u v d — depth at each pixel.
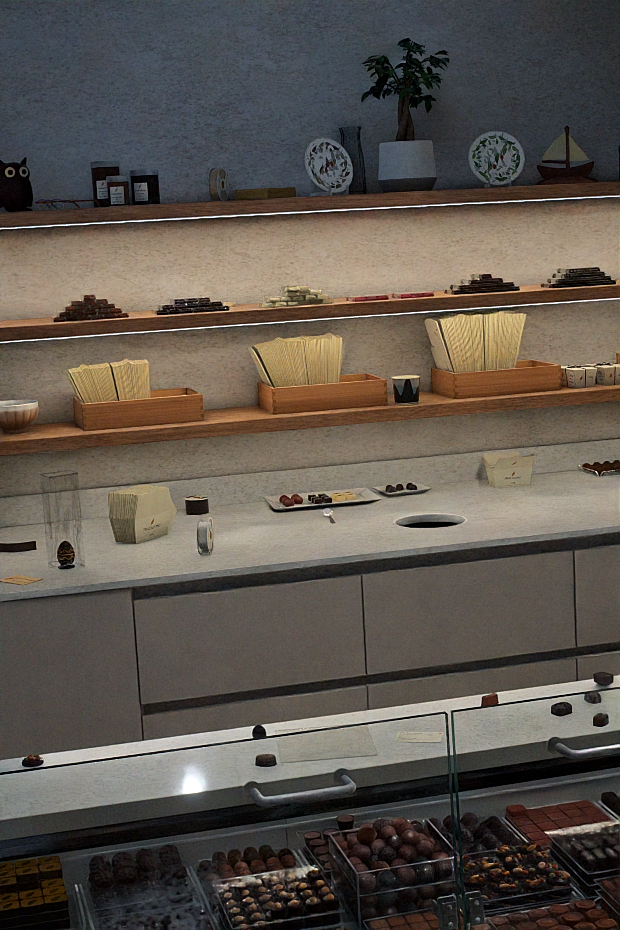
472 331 4.595
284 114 4.574
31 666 3.758
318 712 3.971
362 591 3.958
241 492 4.698
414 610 3.998
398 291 4.747
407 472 4.828
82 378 4.342
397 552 3.948
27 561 4.043
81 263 4.484
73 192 4.448
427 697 4.044
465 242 4.780
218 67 4.503
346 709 3.990
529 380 4.629
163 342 4.581
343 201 4.332
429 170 4.485
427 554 4.036
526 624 4.088
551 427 4.947
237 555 3.982
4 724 3.761
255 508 4.611
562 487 4.684
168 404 4.355
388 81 4.642
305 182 4.621
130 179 4.485
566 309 4.901
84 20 4.385
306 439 4.740
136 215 4.188
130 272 4.525
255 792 1.592
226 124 4.534
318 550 3.991
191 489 4.656
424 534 4.117
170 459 4.638
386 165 4.486
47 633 3.756
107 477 4.597
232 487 4.688
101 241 4.490
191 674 3.867
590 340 4.938
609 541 4.168
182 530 4.341
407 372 4.793
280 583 3.905
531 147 4.791
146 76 4.453
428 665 4.032
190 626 3.848
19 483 4.531
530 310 4.869
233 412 4.544
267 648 3.909
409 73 4.432
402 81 4.590
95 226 4.479
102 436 4.253
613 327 4.952
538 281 4.862
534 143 4.791
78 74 4.403
